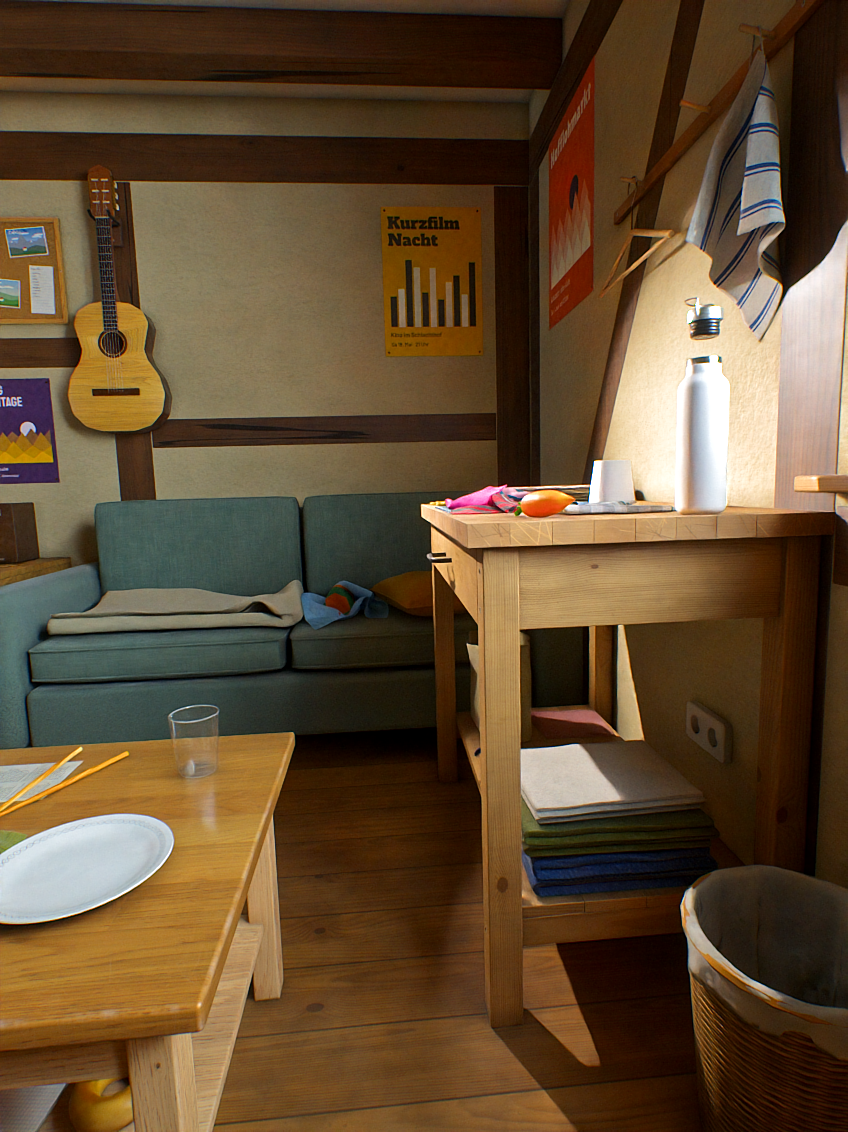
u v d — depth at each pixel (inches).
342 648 76.51
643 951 46.40
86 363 96.11
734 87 44.33
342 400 105.04
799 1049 27.30
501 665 37.18
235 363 102.80
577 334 82.12
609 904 40.34
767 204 37.52
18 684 73.35
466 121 101.20
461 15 82.10
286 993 43.44
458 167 101.92
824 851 39.05
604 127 70.21
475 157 101.96
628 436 66.82
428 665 79.86
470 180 102.34
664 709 60.71
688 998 42.10
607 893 40.90
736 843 48.97
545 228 95.05
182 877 27.63
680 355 54.86
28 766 39.40
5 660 72.23
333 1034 40.08
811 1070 27.26
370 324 103.88
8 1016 20.49
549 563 37.13
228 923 24.71
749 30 39.53
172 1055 22.56
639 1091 35.80
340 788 72.81
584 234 77.86
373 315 103.74
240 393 103.47
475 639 71.25
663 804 41.43
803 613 38.45
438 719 72.46
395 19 81.46
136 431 98.66
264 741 42.30
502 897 39.10
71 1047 22.59
